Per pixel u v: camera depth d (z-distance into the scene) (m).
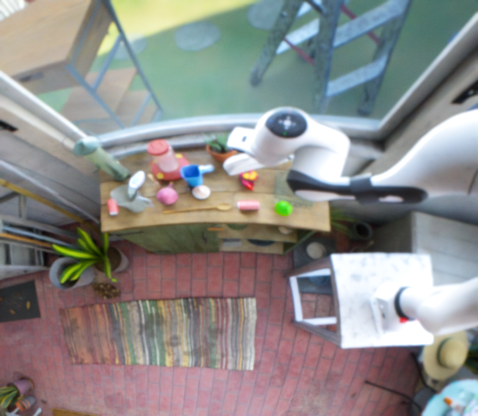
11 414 2.642
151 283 1.560
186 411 1.989
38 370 2.439
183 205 0.634
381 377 1.165
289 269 1.149
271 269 1.199
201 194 0.563
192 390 1.869
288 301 1.257
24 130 0.334
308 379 1.441
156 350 1.812
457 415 0.511
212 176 0.529
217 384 1.759
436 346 0.607
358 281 0.516
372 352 1.133
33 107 0.252
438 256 0.387
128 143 0.508
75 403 2.461
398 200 0.124
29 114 0.276
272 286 1.254
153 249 1.213
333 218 0.719
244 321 1.441
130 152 0.538
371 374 1.197
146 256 1.467
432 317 0.248
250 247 1.114
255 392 1.662
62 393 2.462
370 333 0.577
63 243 1.295
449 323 0.216
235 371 1.650
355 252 0.833
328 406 1.457
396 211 0.473
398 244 0.538
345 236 0.858
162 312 1.638
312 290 1.148
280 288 1.238
